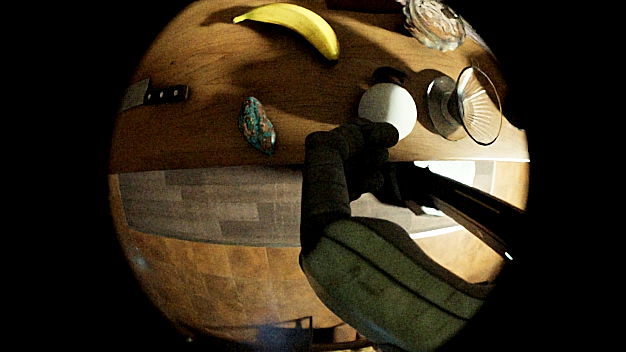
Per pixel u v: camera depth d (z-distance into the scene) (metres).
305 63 0.278
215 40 0.262
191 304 1.480
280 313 1.473
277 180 1.250
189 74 0.272
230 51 0.269
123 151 0.291
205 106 0.285
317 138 0.112
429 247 1.377
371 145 0.131
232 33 0.262
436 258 1.404
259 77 0.280
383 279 0.052
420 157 0.308
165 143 0.293
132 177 1.220
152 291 1.483
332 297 0.062
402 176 1.037
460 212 0.640
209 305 1.470
